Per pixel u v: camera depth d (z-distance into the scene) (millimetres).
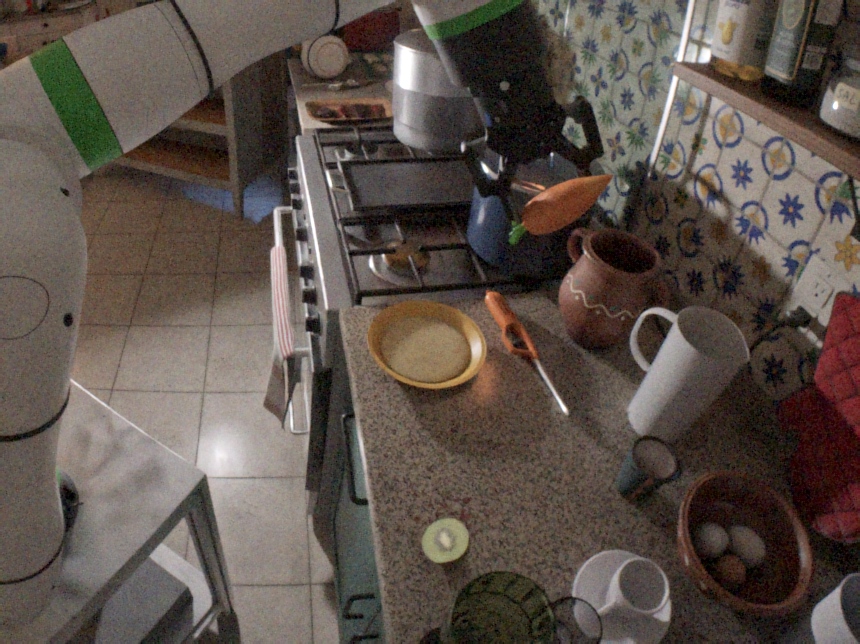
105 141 425
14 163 299
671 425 475
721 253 580
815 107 378
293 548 1206
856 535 243
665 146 717
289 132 3751
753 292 508
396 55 1286
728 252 565
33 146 344
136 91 416
